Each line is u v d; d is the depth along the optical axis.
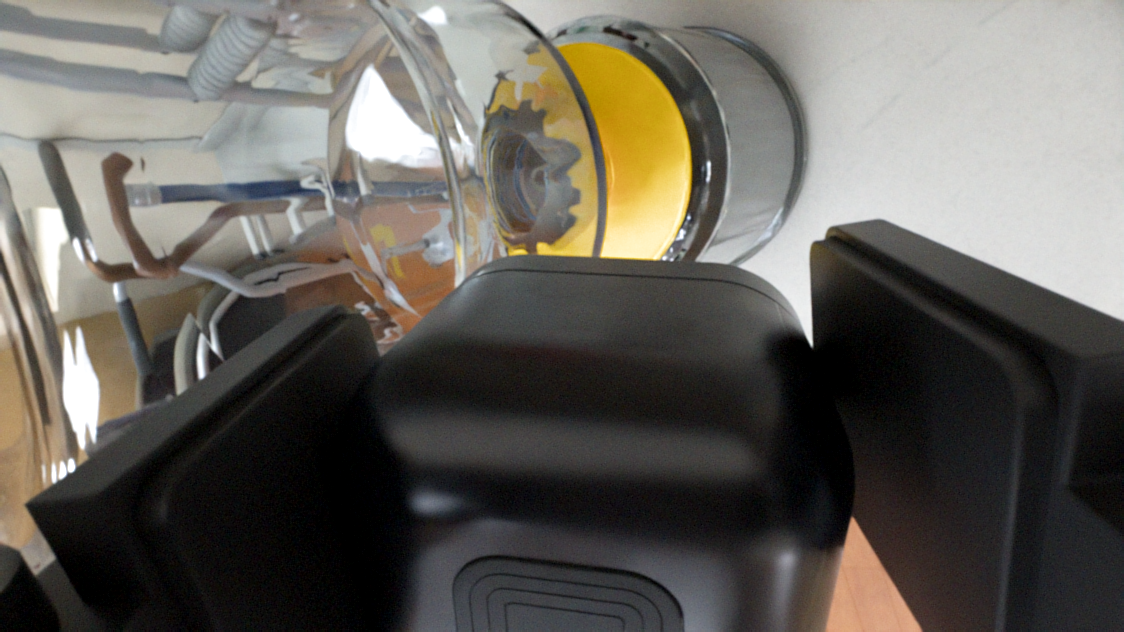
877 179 0.303
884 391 0.054
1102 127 0.255
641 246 0.244
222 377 0.053
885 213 0.306
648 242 0.242
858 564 1.259
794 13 0.299
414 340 0.058
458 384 0.052
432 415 0.051
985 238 0.288
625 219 0.243
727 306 0.063
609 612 0.052
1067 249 0.273
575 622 0.053
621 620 0.052
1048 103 0.261
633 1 0.337
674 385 0.050
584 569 0.050
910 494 0.052
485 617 0.054
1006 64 0.265
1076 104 0.257
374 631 0.064
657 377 0.051
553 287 0.068
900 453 0.052
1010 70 0.264
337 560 0.059
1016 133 0.270
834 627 1.332
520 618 0.054
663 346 0.054
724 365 0.052
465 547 0.052
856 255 0.059
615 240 0.248
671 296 0.066
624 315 0.061
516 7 0.373
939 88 0.279
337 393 0.064
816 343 0.072
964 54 0.271
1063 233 0.272
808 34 0.299
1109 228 0.264
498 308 0.063
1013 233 0.281
